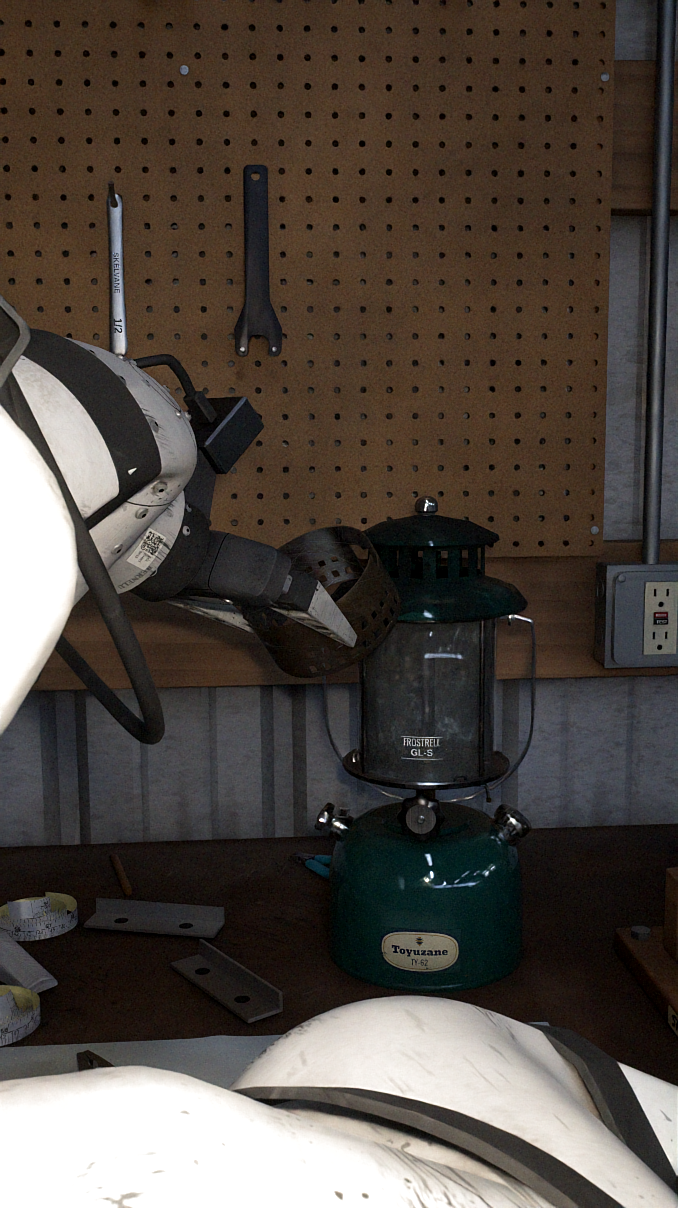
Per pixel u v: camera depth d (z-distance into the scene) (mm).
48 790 1261
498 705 1301
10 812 1255
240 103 1116
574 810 1306
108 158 1114
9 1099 169
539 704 1285
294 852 1196
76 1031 842
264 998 875
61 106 1104
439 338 1222
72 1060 799
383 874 899
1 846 1259
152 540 606
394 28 1118
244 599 635
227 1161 159
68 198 1116
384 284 1151
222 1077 764
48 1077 181
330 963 947
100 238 1123
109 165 1115
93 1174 150
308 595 644
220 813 1273
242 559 636
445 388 1169
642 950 919
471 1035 269
